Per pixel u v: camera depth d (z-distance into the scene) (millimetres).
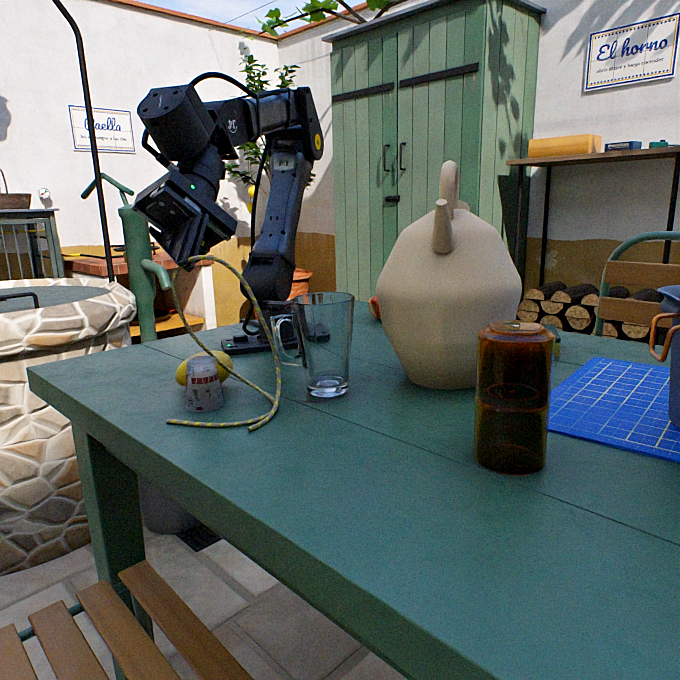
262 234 890
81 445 844
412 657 318
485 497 439
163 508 1627
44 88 3336
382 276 686
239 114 731
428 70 2858
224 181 4315
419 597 331
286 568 401
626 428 553
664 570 350
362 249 3440
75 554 1582
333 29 4012
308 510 427
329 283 4574
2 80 3182
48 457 1504
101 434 644
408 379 731
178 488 514
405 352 681
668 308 521
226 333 1023
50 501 1528
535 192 3160
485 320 629
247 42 4266
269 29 3934
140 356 882
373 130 3194
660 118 2650
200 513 489
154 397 691
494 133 2811
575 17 2837
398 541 385
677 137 2616
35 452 1480
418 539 387
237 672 624
